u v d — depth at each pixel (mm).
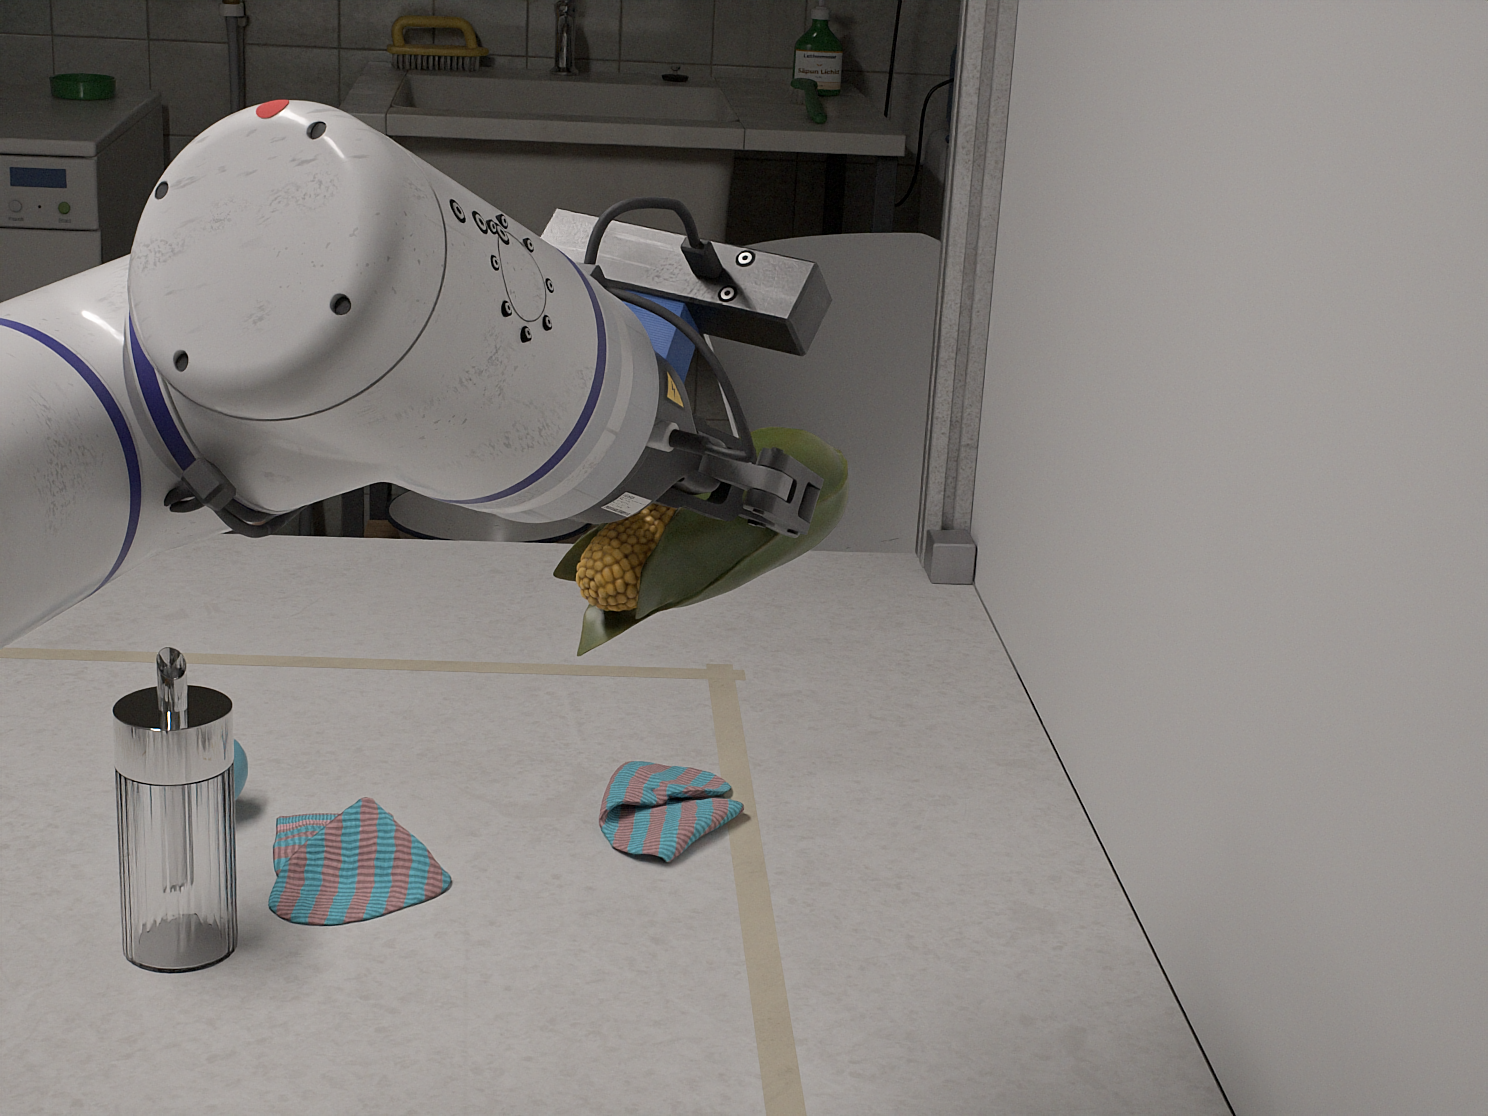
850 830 1399
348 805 1394
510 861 1333
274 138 662
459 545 1882
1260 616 1095
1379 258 947
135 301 673
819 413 2740
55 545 660
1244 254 1138
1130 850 1329
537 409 734
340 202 648
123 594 1728
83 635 1642
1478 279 843
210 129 675
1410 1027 889
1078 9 1533
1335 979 975
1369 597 948
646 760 1484
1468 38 859
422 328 663
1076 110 1530
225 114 3629
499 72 3567
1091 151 1482
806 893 1315
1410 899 893
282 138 661
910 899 1315
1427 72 900
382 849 1285
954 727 1565
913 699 1610
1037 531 1617
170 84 3607
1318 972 997
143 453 705
